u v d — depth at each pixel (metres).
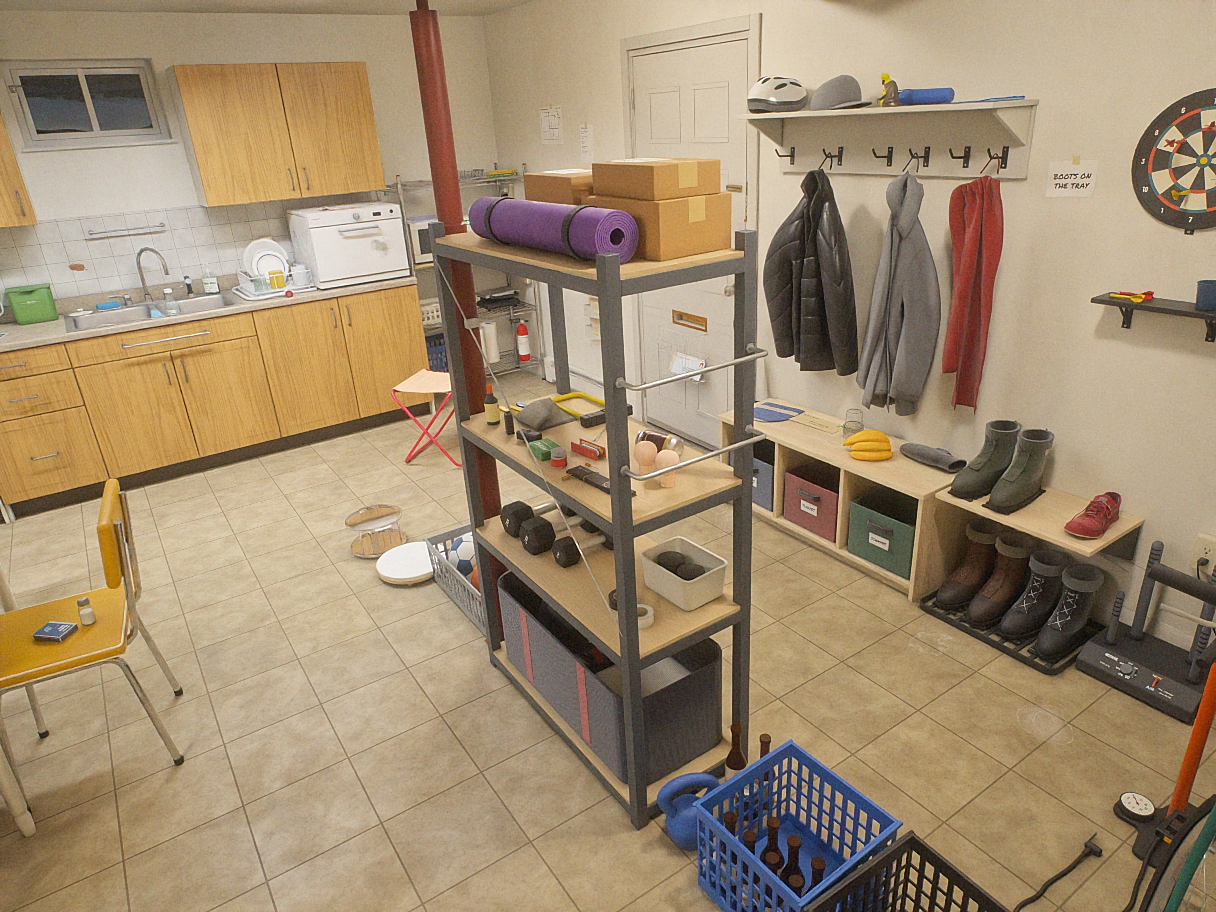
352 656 2.899
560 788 2.273
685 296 4.267
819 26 3.121
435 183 2.258
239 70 4.308
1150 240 2.364
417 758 2.412
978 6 2.597
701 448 4.495
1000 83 2.604
